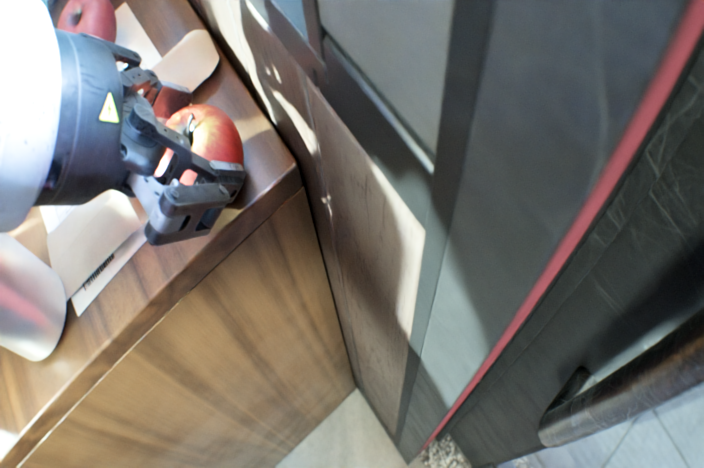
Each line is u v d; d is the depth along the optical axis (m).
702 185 0.187
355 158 0.259
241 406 0.642
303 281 0.529
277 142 0.389
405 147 0.194
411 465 1.049
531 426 0.563
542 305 0.335
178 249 0.362
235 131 0.344
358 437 1.076
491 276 0.182
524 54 0.104
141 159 0.240
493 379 0.512
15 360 0.336
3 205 0.162
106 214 0.357
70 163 0.197
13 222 0.176
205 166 0.289
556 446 0.338
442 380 0.337
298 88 0.284
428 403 0.429
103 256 0.353
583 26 0.084
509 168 0.134
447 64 0.135
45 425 0.333
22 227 0.378
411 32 0.145
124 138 0.237
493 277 0.180
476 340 0.233
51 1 0.468
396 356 0.454
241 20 0.319
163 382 0.442
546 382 0.462
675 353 0.169
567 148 0.107
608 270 0.290
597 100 0.091
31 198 0.174
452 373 0.304
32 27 0.159
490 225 0.162
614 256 0.278
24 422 0.318
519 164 0.129
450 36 0.126
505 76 0.115
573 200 0.115
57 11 0.476
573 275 0.280
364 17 0.166
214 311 0.431
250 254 0.415
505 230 0.155
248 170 0.382
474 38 0.117
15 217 0.174
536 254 0.144
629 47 0.076
